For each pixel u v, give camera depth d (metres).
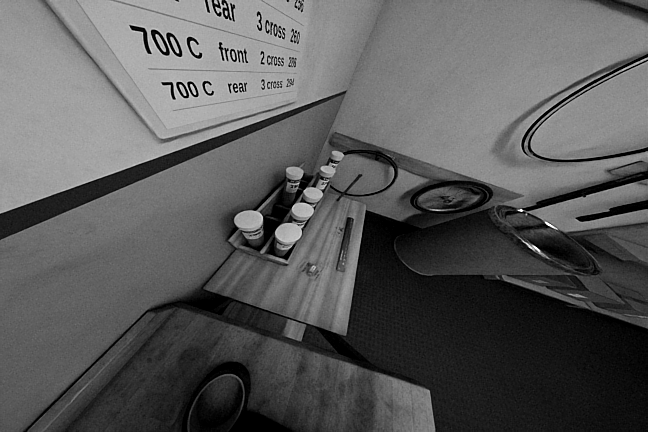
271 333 0.322
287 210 0.552
